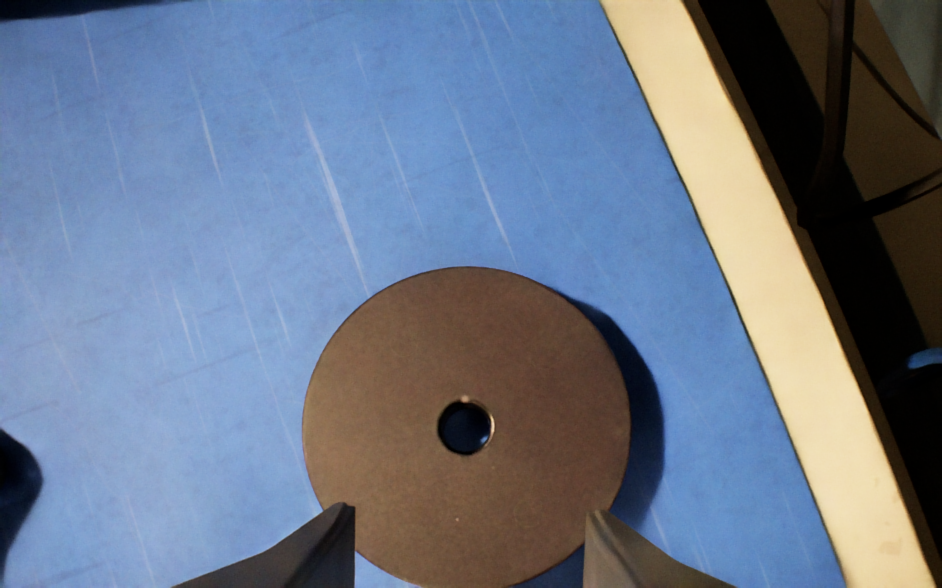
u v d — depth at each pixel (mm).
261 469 280
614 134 298
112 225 298
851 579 268
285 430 282
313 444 268
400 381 271
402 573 259
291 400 284
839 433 278
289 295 291
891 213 1233
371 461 266
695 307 285
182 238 296
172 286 293
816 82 1276
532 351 271
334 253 293
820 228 410
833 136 302
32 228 299
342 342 274
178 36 311
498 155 298
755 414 278
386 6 310
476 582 258
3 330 292
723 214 293
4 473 276
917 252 1220
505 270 277
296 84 306
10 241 298
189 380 287
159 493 280
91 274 295
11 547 277
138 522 278
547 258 290
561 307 273
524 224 293
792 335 285
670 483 275
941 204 1233
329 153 300
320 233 295
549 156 297
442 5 310
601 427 266
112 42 312
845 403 280
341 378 271
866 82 1273
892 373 344
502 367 270
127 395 286
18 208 301
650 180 294
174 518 278
